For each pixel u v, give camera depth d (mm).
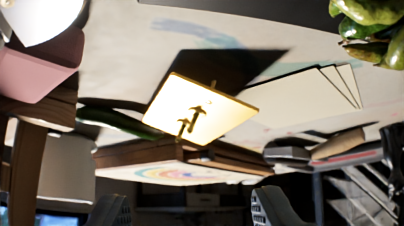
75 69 165
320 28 132
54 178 367
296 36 190
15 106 213
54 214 2212
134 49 203
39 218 8096
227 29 183
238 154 543
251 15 124
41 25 85
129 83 255
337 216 5308
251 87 264
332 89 270
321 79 248
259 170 605
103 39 188
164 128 316
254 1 115
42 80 171
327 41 195
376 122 397
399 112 356
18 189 263
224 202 2924
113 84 256
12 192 257
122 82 253
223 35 190
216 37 192
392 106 330
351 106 317
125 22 172
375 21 89
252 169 581
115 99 290
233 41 197
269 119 354
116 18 168
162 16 169
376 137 495
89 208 2381
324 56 215
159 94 246
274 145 468
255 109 228
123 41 192
